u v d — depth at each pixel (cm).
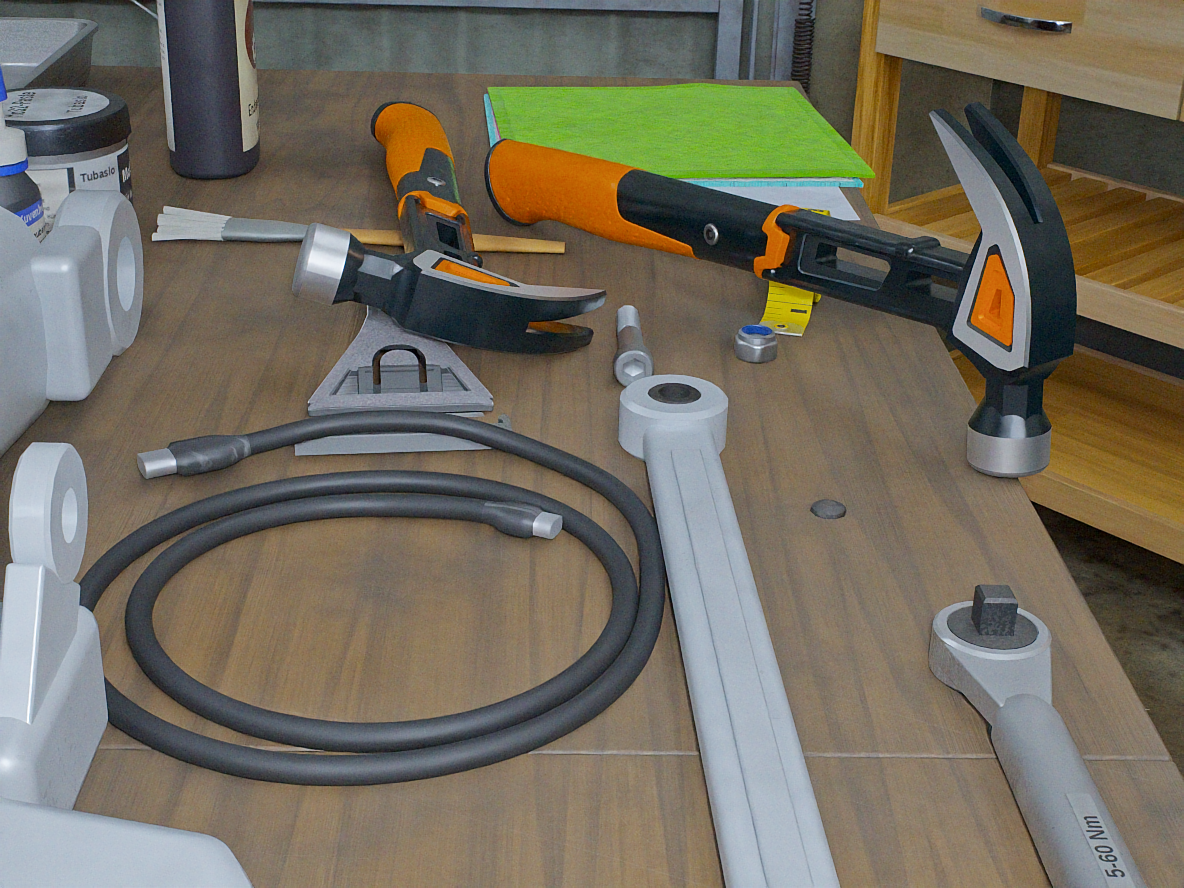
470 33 248.8
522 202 79.9
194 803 41.3
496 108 100.8
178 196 85.5
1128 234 229.1
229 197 85.6
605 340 69.4
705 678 44.0
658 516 53.1
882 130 228.2
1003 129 57.3
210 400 62.9
